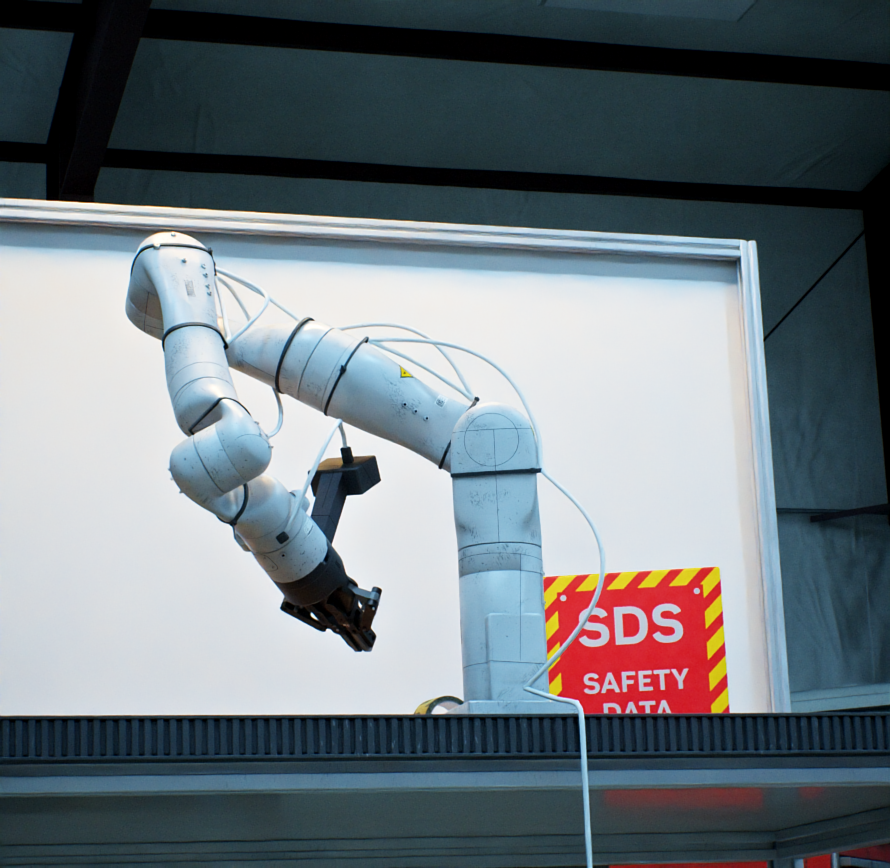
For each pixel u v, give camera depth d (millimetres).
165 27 14735
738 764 2562
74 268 3802
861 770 2590
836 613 17194
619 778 2510
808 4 15151
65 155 15395
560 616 3425
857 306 17866
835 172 17694
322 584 2582
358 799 3028
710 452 4038
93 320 3790
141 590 3707
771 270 17735
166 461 3768
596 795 3109
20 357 3742
